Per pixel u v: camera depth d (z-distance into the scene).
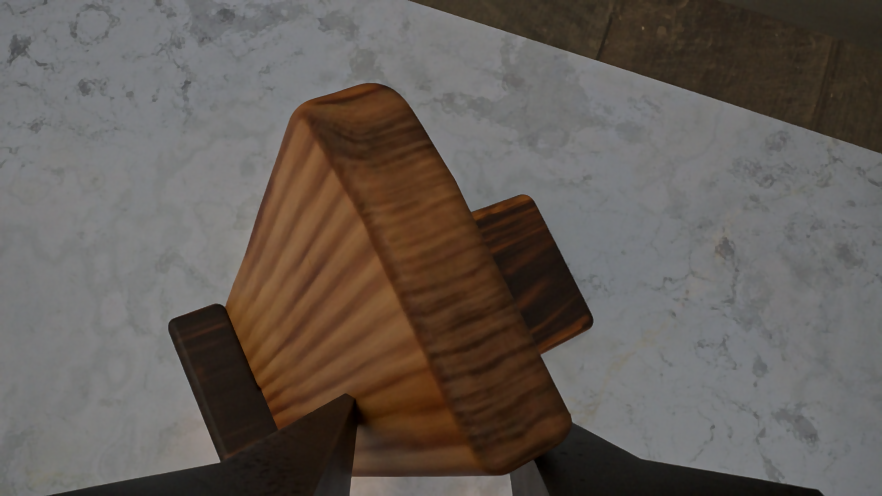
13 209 0.319
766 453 0.293
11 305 0.312
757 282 0.305
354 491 0.295
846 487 0.290
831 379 0.298
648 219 0.311
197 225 0.316
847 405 0.296
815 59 0.323
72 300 0.311
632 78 0.323
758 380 0.298
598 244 0.310
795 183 0.312
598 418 0.297
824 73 0.322
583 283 0.307
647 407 0.298
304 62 0.328
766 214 0.310
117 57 0.330
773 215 0.310
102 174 0.321
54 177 0.321
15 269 0.314
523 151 0.318
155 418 0.302
